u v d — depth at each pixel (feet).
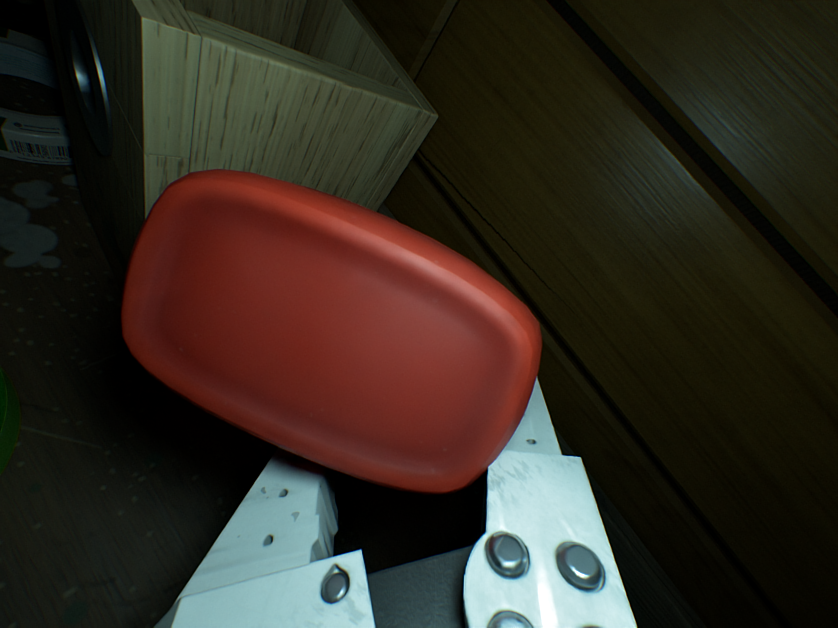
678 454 0.758
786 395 0.611
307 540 0.199
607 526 0.856
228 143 0.414
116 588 0.536
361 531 0.781
